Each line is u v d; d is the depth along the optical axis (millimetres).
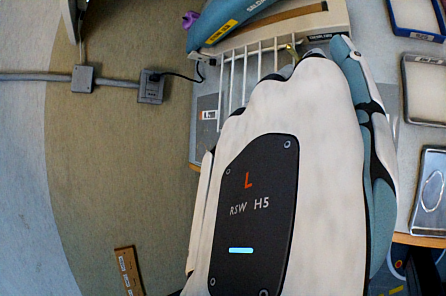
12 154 178
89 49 354
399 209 156
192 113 630
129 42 448
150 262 549
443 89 80
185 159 656
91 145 395
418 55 111
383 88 191
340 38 71
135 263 486
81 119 366
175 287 640
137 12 445
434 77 96
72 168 348
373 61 202
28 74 200
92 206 395
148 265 542
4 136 151
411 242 118
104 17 367
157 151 566
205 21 311
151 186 555
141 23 465
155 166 564
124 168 480
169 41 554
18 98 189
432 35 76
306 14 241
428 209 101
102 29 372
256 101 60
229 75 484
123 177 478
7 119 159
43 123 269
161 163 581
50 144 291
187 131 653
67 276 280
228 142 66
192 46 391
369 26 196
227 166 58
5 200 136
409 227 126
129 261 468
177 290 649
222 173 58
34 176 243
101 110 412
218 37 333
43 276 196
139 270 510
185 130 646
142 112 514
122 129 468
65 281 267
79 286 307
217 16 268
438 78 88
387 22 163
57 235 285
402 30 129
